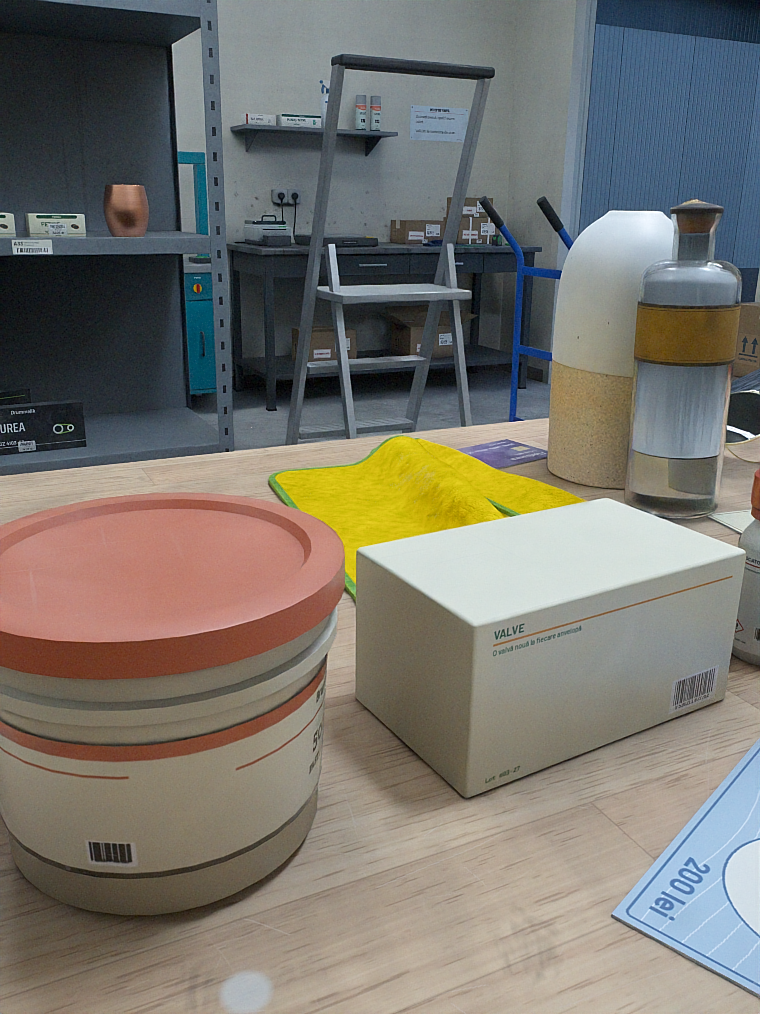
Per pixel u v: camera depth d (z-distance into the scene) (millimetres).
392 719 310
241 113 5180
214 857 225
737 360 3825
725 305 487
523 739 283
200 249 1964
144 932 226
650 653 304
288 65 5218
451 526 477
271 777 229
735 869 249
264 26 5098
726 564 313
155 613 210
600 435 575
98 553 245
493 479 573
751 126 10580
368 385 5823
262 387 5708
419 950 222
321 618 224
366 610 314
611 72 9540
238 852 229
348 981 212
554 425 604
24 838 228
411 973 215
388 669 307
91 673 195
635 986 212
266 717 221
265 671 216
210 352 4866
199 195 4825
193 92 5034
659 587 297
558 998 209
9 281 2186
